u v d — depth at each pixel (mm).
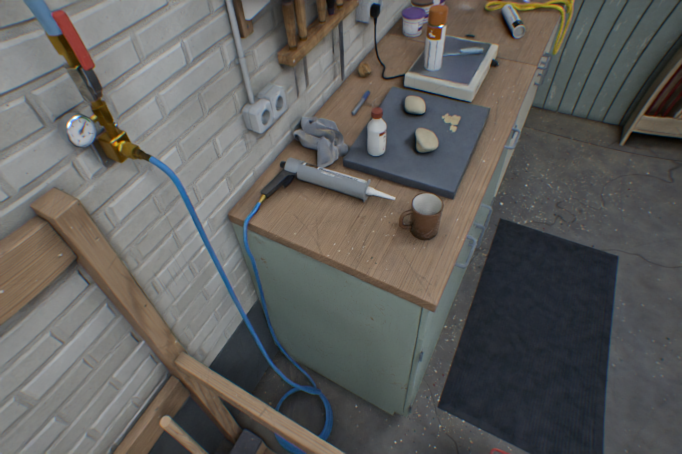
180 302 1172
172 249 1074
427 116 1393
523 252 2150
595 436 1603
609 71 2560
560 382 1732
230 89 1074
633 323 1880
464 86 1445
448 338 1897
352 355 1473
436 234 1109
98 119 733
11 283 692
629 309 1923
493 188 1861
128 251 950
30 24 650
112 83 784
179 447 1415
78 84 681
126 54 787
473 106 1410
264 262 1330
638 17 2355
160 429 1203
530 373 1764
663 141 2599
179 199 1043
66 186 766
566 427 1625
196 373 1072
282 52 1199
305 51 1232
